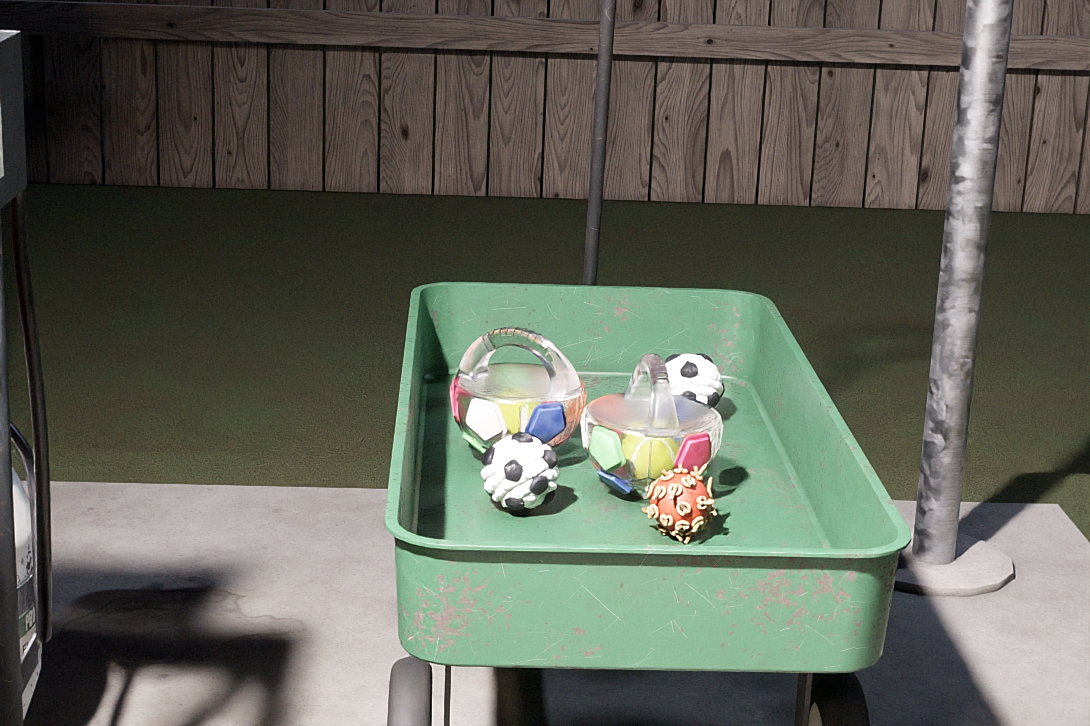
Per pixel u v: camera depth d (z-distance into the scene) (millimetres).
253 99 5087
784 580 1608
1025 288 4401
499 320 2438
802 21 5080
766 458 2172
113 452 2930
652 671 2254
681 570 1601
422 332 2398
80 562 2502
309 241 4579
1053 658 2332
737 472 2123
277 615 2366
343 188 5164
